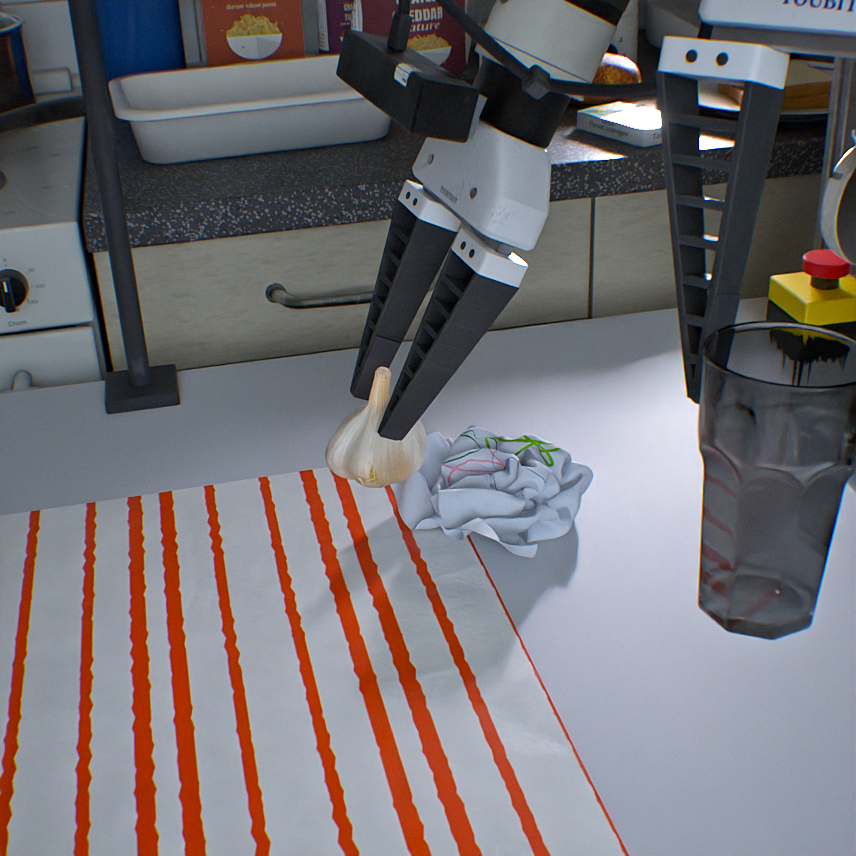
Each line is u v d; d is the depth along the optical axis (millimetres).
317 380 1039
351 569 789
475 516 795
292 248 1192
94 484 899
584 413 968
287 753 642
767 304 1078
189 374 1059
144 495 880
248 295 1204
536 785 615
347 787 619
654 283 1300
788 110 1294
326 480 890
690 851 574
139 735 658
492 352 1075
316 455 925
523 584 769
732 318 440
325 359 1076
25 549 823
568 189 1187
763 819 590
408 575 781
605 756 632
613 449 916
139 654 720
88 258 1180
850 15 379
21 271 1116
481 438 862
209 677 699
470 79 1412
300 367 1063
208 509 860
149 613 755
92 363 1166
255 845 587
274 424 971
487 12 1526
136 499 876
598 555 794
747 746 634
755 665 691
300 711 671
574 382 1017
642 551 796
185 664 710
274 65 1368
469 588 766
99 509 866
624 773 621
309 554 806
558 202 1233
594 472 887
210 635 733
